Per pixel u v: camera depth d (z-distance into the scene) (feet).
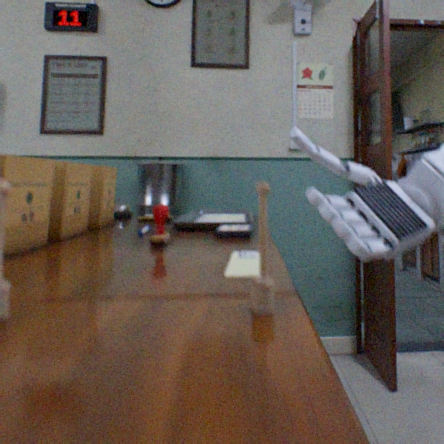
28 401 0.702
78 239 2.720
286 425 0.634
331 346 8.457
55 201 2.661
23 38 8.504
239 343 0.959
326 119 8.928
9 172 2.069
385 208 1.520
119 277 1.627
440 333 9.690
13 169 2.102
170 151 8.558
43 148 8.333
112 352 0.906
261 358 0.877
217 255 2.128
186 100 8.690
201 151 8.617
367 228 1.430
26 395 0.722
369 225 1.466
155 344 0.952
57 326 1.070
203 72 8.780
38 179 2.347
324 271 8.612
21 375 0.797
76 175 2.868
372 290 8.022
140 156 8.493
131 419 0.649
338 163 1.667
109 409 0.678
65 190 2.688
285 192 8.695
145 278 1.610
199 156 8.603
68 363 0.850
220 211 4.771
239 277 1.631
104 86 8.494
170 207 7.687
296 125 8.811
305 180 8.759
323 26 9.123
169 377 0.790
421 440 5.649
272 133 8.790
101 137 8.458
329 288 8.588
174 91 8.685
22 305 1.252
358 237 1.339
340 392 0.736
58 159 8.339
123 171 8.433
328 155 1.657
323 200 1.334
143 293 1.391
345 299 8.597
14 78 8.411
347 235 1.265
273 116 8.827
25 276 1.640
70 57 8.484
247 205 8.597
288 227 8.631
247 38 8.865
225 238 2.784
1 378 0.785
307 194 1.321
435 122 17.425
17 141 8.300
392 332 7.017
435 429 5.903
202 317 1.144
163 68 8.710
